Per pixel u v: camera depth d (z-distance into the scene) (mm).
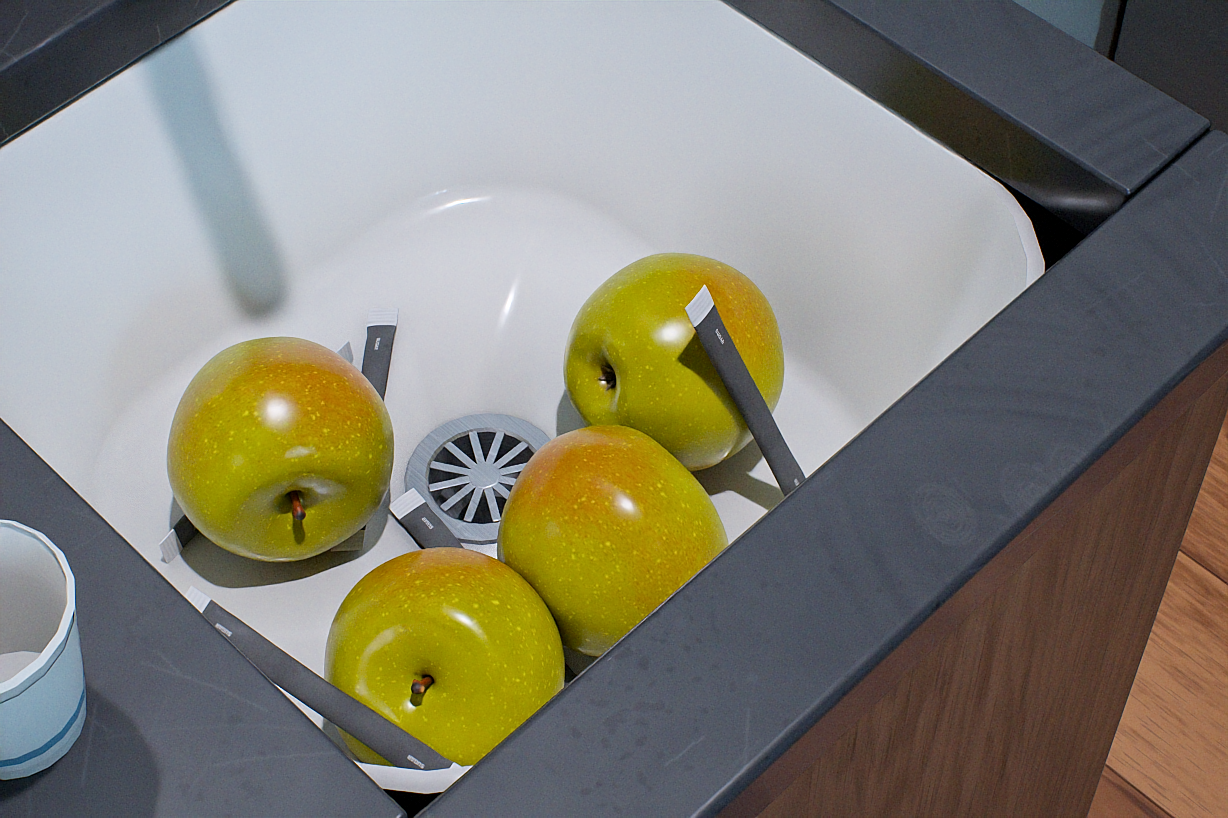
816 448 803
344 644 683
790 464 766
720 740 560
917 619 583
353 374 745
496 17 841
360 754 687
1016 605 709
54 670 526
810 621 581
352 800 552
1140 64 1663
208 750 561
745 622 582
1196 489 798
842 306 796
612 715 565
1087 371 631
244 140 806
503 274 858
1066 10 1633
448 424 812
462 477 797
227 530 737
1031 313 645
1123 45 1664
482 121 866
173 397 823
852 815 711
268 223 830
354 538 779
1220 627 1550
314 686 677
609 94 839
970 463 612
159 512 791
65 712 546
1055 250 759
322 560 777
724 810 552
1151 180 679
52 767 559
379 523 787
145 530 787
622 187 856
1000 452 614
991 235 721
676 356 742
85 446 794
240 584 772
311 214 844
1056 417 621
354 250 864
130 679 575
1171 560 835
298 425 723
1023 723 813
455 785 554
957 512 602
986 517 601
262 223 828
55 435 777
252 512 734
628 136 841
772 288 819
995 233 719
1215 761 1485
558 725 564
